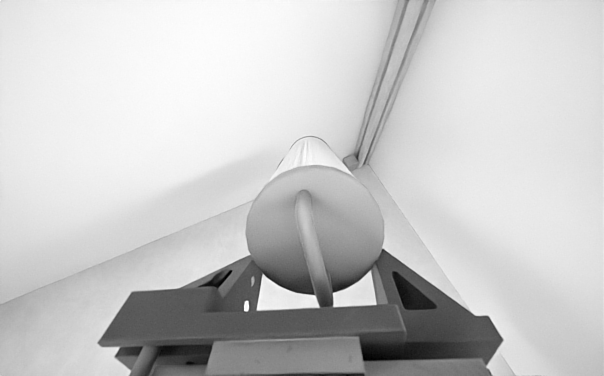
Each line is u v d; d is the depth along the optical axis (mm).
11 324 618
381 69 491
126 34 281
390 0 385
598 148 268
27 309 633
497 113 353
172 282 649
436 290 94
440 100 436
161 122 394
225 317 71
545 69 284
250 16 319
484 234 461
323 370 58
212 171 552
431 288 95
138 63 310
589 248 312
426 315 87
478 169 419
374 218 106
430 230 617
